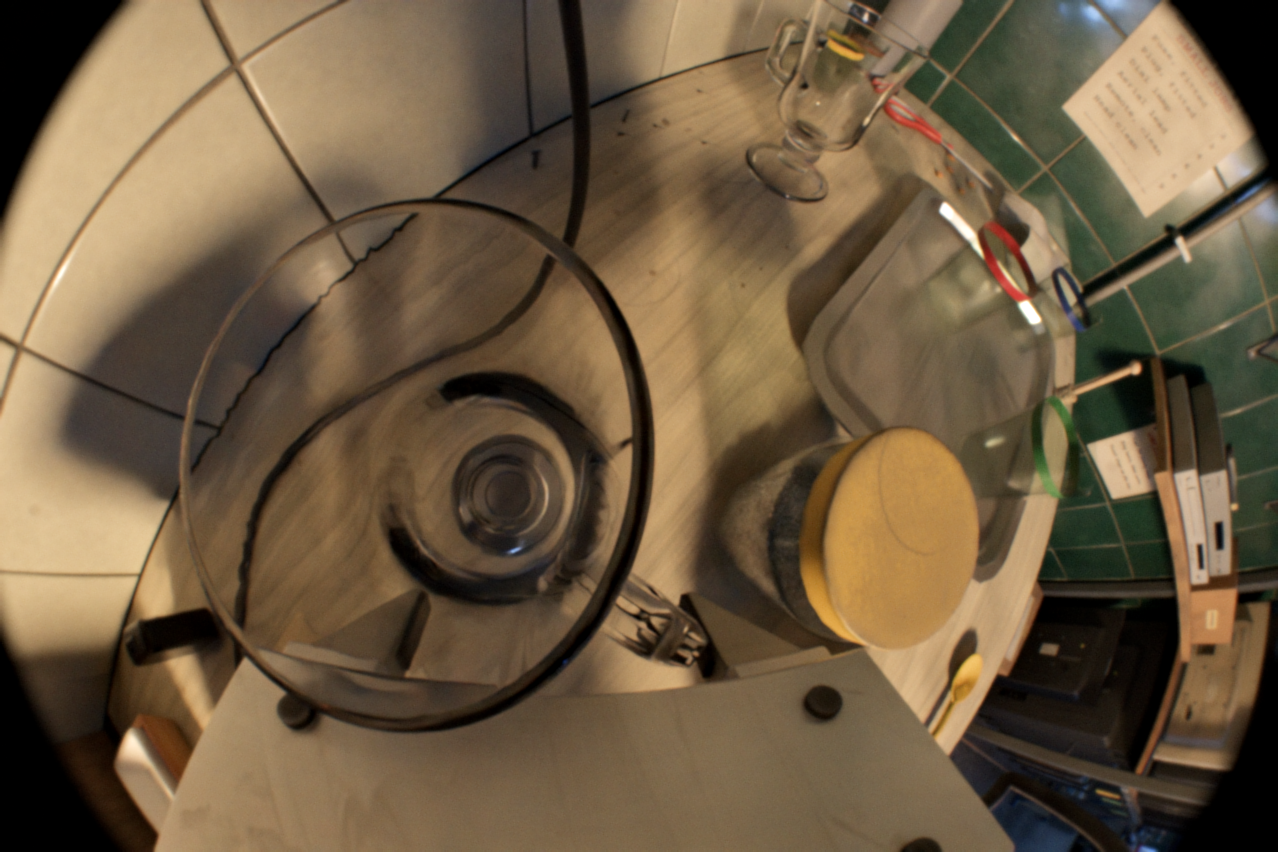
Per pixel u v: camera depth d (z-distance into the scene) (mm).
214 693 115
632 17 188
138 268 65
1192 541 207
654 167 243
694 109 269
